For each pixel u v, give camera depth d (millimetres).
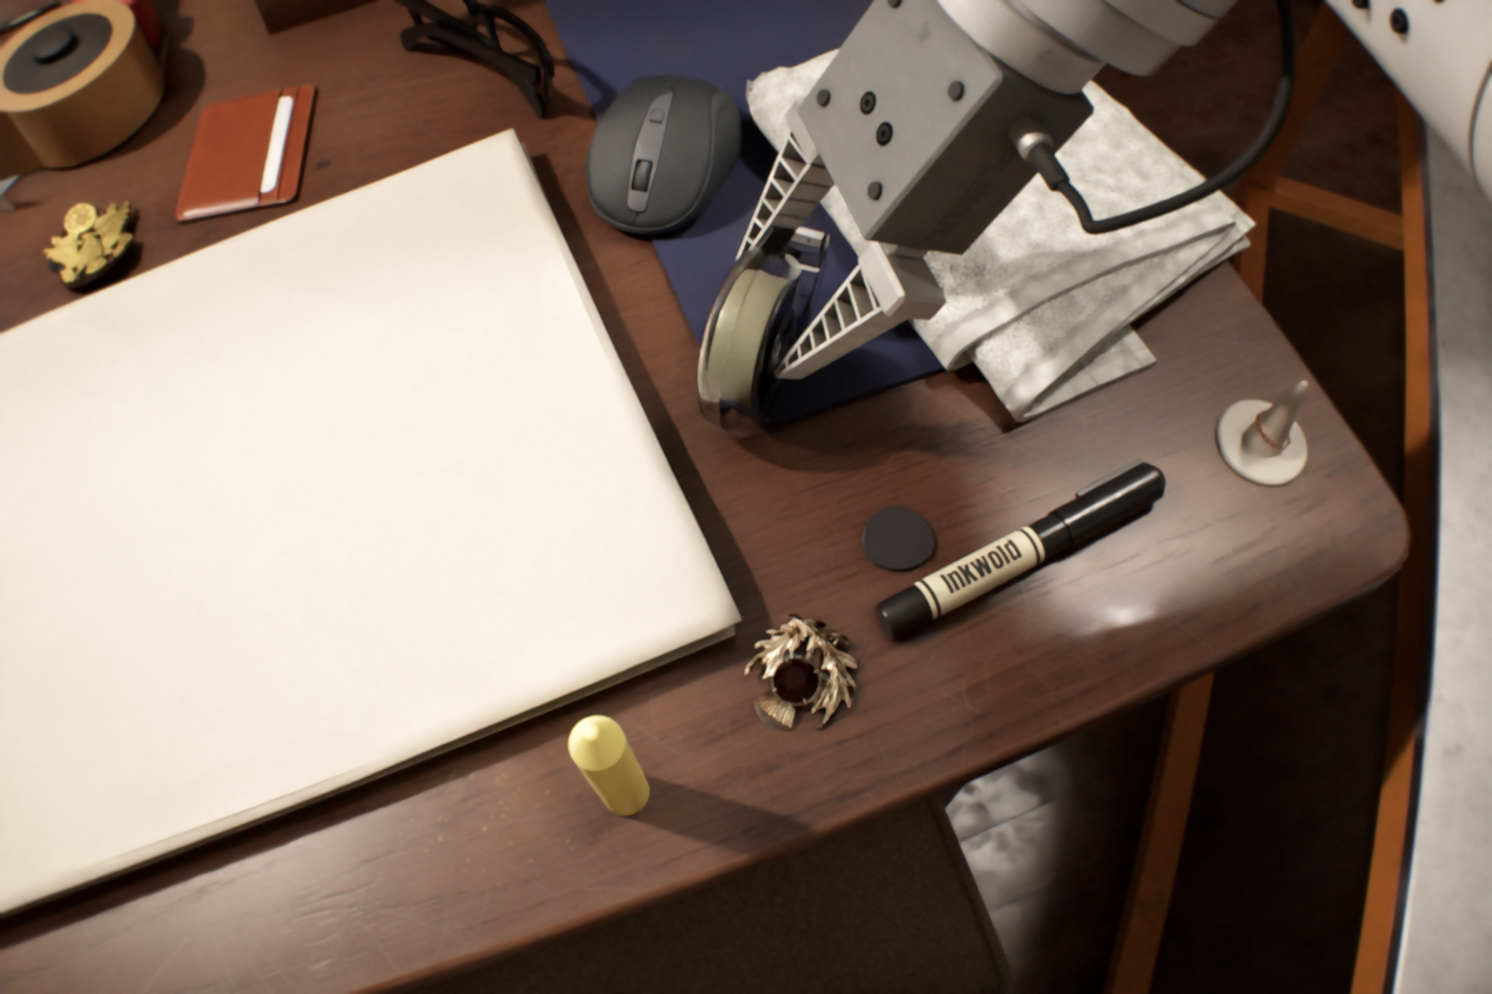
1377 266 1491
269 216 542
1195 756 1008
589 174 515
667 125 508
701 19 606
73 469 446
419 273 495
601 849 384
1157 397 476
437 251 501
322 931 368
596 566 419
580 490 436
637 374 486
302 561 423
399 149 563
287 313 486
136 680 397
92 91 537
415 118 575
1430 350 638
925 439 467
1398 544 437
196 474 444
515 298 486
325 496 437
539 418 454
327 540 427
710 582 414
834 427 471
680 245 519
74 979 355
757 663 412
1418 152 735
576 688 396
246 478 442
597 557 421
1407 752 524
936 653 419
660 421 474
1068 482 456
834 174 367
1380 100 1680
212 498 438
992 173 345
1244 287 508
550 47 602
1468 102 172
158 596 415
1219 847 1092
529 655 402
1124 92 1671
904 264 372
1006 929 1060
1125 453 462
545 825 389
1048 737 403
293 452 448
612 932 636
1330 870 1072
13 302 521
